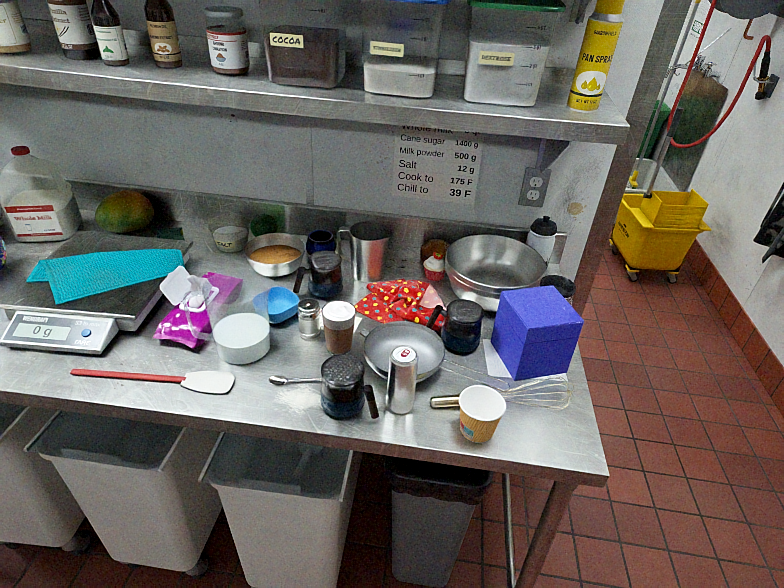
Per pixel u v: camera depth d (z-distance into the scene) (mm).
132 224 1566
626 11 1232
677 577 1785
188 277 1231
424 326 1239
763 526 1955
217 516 1696
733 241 2947
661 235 2966
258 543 1374
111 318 1215
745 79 2720
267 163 1569
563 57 1302
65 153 1642
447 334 1236
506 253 1494
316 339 1264
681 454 2188
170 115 1524
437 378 1181
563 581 1750
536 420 1098
